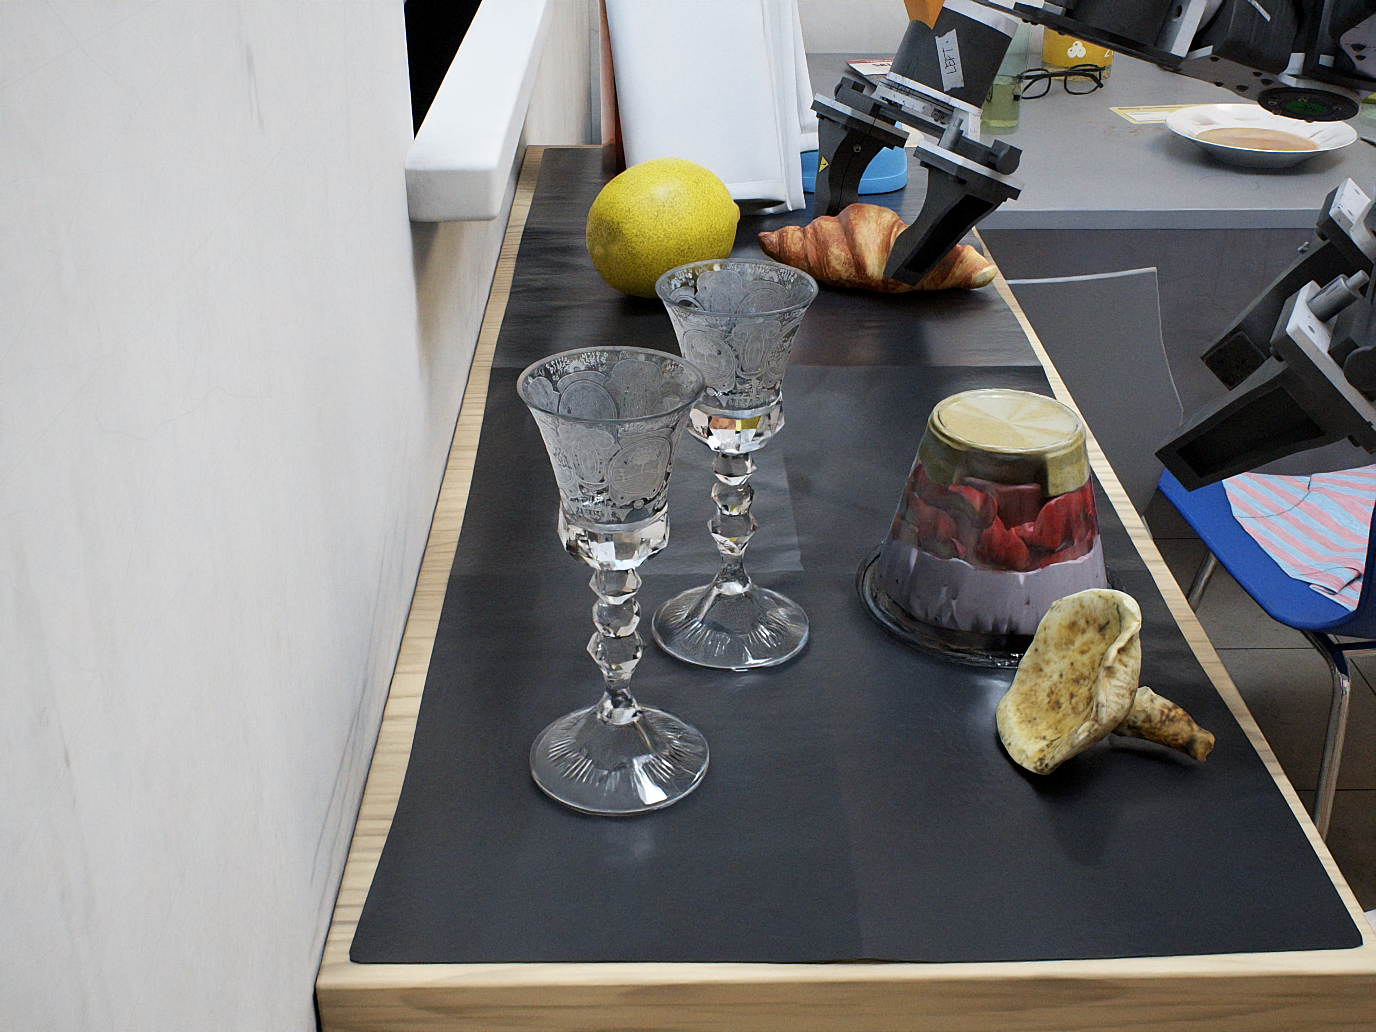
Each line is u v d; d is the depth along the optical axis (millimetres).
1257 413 519
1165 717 527
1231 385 623
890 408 780
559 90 1643
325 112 472
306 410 443
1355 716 2194
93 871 274
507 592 625
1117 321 1411
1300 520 1722
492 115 681
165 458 316
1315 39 912
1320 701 2225
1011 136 2020
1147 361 1442
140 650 299
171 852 318
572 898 472
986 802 512
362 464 527
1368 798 2036
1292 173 1880
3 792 236
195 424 336
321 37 467
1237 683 2263
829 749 534
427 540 675
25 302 246
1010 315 891
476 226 869
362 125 531
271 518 402
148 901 303
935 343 854
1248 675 2281
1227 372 621
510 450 737
